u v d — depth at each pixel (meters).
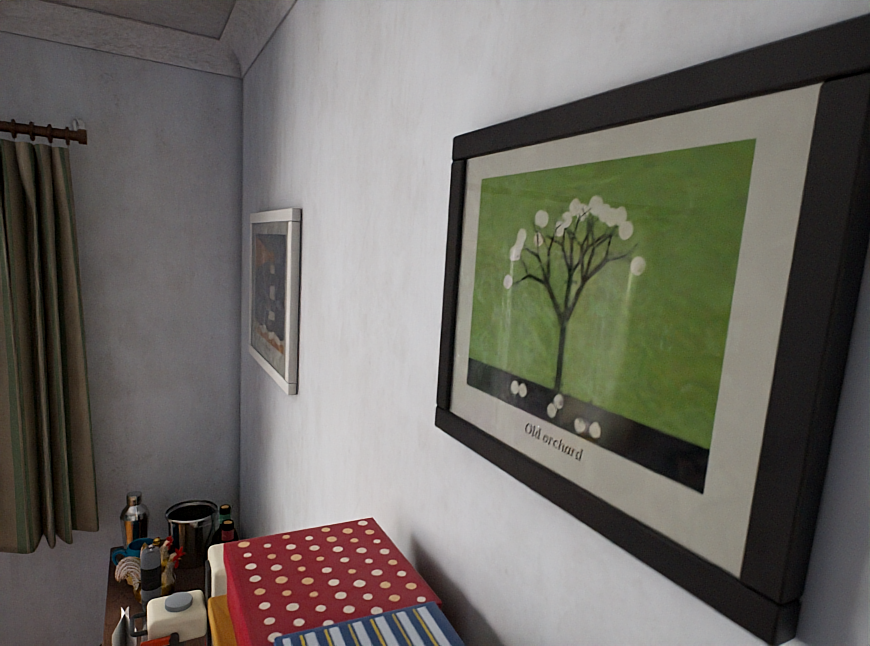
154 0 1.493
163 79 1.766
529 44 0.513
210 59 1.806
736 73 0.313
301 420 1.267
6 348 1.577
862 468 0.281
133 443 1.905
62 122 1.665
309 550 0.688
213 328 1.962
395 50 0.775
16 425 1.603
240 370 2.025
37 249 1.562
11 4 1.540
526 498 0.529
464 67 0.614
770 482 0.300
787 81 0.289
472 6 0.598
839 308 0.273
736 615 0.319
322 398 1.117
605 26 0.430
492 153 0.535
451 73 0.640
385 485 0.835
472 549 0.617
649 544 0.373
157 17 1.610
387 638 0.506
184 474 2.001
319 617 0.566
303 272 1.229
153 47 1.728
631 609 0.417
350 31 0.935
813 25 0.298
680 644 0.379
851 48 0.262
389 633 0.512
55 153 1.545
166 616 1.100
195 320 1.930
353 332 0.948
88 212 1.733
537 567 0.516
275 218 1.363
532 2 0.508
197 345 1.947
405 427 0.768
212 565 1.136
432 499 0.700
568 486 0.444
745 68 0.308
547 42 0.490
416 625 0.526
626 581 0.421
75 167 1.699
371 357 0.877
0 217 1.512
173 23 1.647
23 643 1.854
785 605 0.301
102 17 1.619
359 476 0.935
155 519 1.981
